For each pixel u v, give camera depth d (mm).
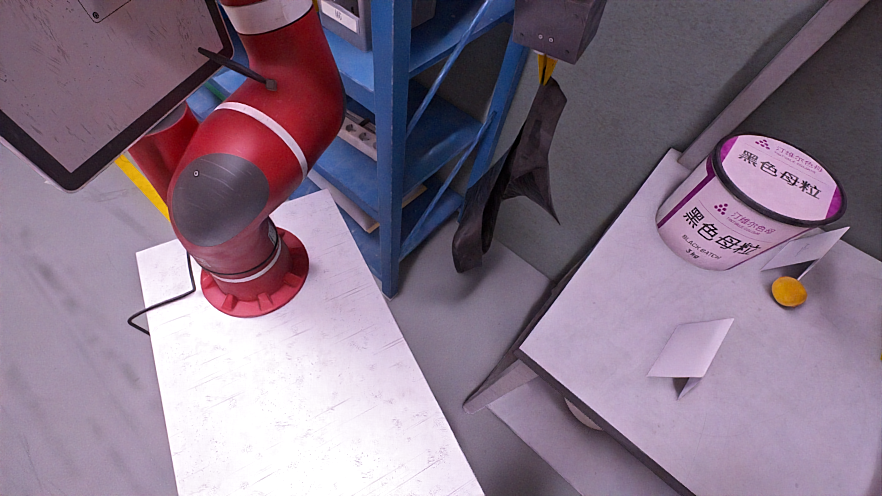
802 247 727
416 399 641
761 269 741
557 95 576
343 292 734
